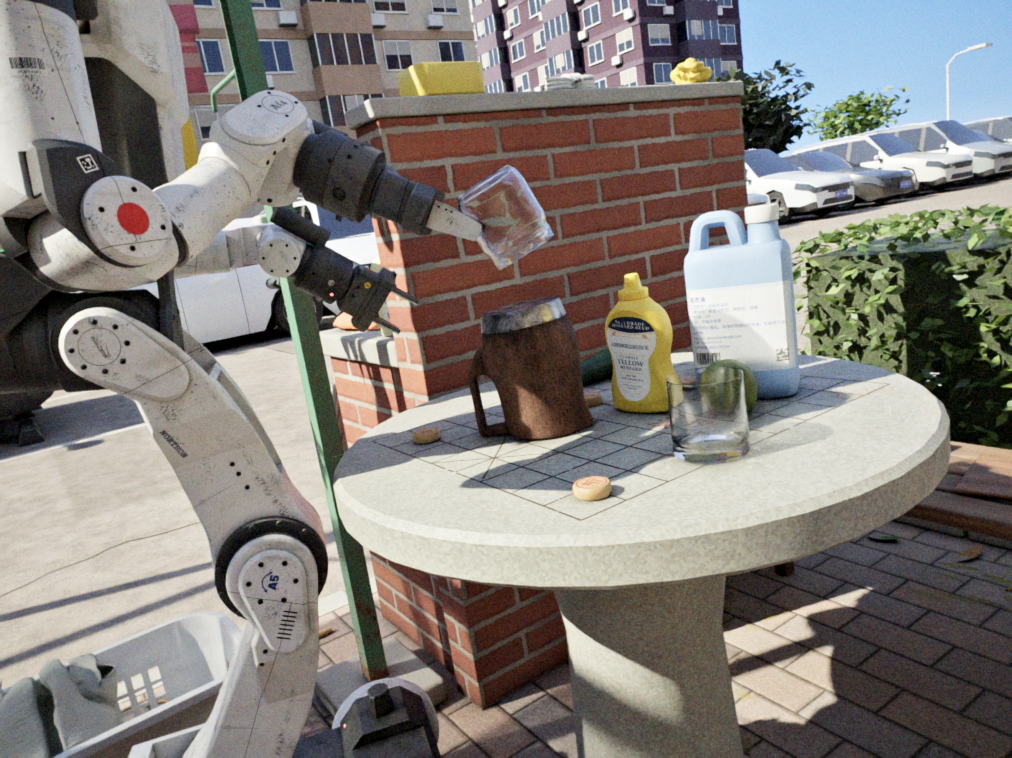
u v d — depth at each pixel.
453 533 0.739
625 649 1.007
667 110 1.748
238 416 0.928
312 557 0.967
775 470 0.765
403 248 1.402
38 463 4.546
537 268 1.579
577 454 0.909
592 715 1.074
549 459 0.907
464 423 1.132
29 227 0.685
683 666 1.015
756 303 0.984
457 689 1.690
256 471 0.964
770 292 0.974
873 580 1.874
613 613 0.991
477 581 0.733
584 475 0.834
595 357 1.257
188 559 2.687
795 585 1.904
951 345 2.142
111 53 0.779
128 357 0.868
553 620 1.690
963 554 1.931
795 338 1.003
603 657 1.032
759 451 0.826
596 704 1.063
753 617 1.792
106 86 0.790
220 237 1.213
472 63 1.454
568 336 0.973
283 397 5.429
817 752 1.351
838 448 0.799
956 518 1.243
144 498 3.501
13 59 0.621
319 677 1.723
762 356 0.998
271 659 0.970
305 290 1.280
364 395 1.778
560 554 0.688
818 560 2.008
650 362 1.010
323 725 1.639
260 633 0.960
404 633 1.944
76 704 1.463
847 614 1.749
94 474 4.080
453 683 1.714
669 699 1.018
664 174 1.761
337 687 1.673
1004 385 2.044
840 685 1.515
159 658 1.657
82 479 4.015
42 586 2.654
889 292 2.222
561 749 1.453
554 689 1.637
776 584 1.921
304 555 0.961
